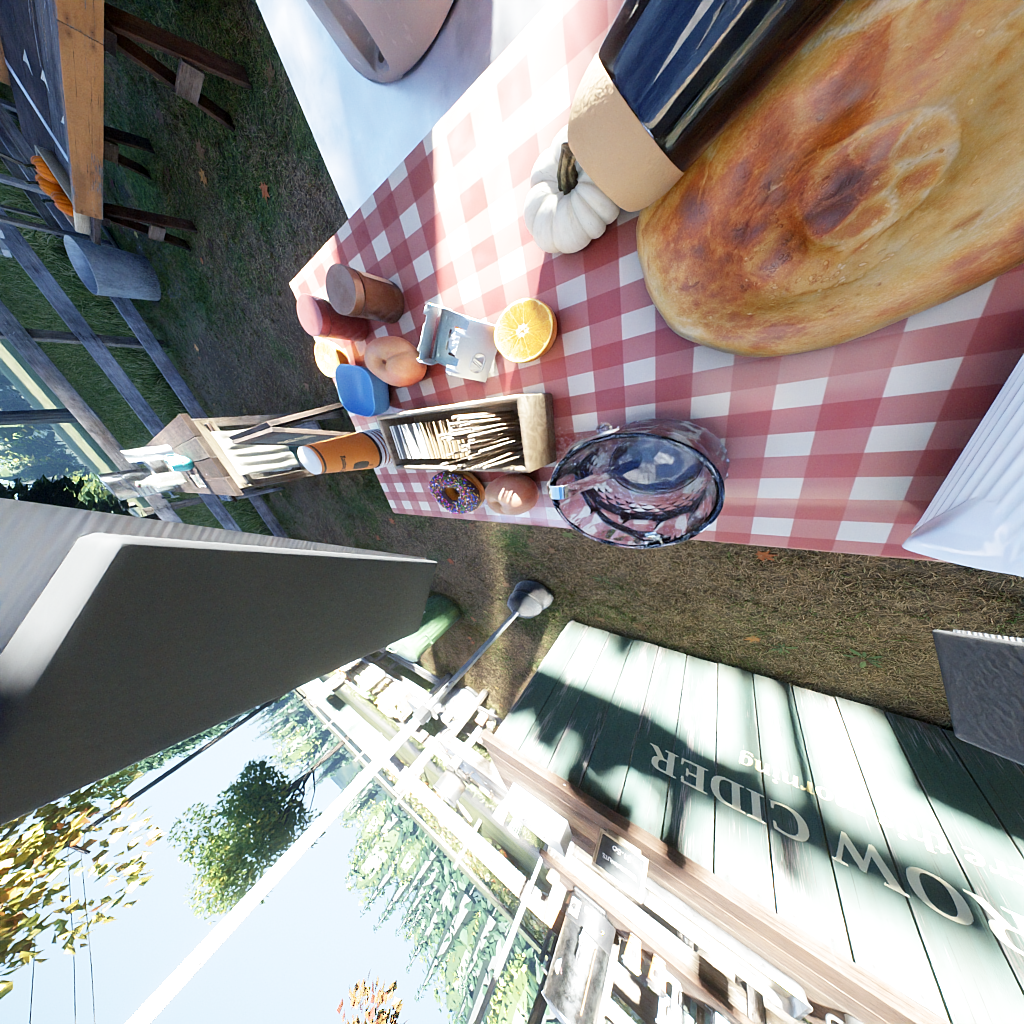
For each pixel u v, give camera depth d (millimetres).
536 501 407
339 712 3760
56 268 3664
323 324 409
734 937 825
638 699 1291
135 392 3156
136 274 2526
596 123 159
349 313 371
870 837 813
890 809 858
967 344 190
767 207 192
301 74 384
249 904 742
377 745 3275
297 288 501
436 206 320
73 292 3722
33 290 5084
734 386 262
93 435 2965
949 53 139
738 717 1159
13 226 2555
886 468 237
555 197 234
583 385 330
